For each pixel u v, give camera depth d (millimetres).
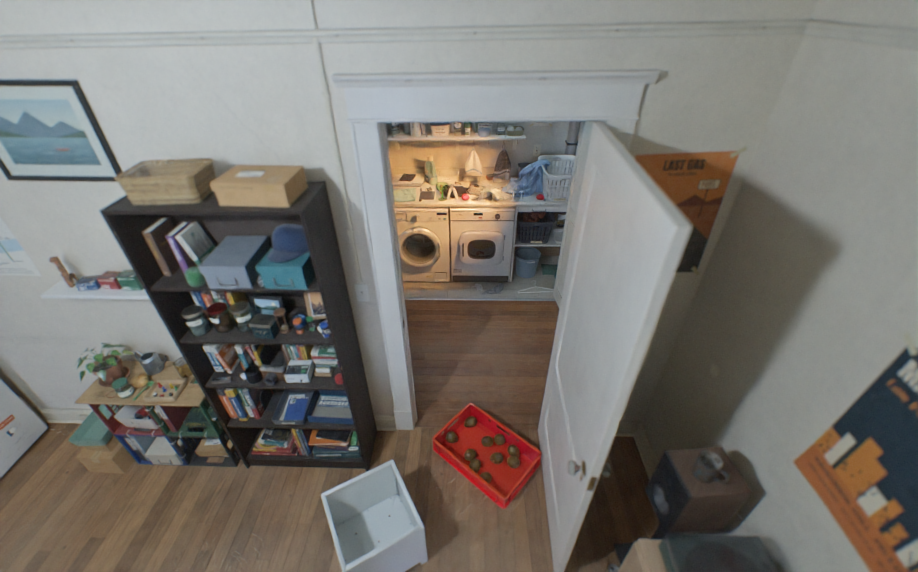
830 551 1315
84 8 1474
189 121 1695
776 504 1545
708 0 1388
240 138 1729
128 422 2473
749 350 1700
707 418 1992
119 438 2524
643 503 2423
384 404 2745
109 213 1582
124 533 2343
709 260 1987
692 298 2126
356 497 2269
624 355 1205
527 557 2205
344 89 1580
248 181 1541
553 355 2329
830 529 1315
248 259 1763
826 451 1329
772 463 1567
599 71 1492
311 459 2595
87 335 2468
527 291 4138
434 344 3546
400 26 1468
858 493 1221
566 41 1475
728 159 1698
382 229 1938
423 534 2003
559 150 4113
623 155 1293
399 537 1925
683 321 2219
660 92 1561
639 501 2433
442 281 4272
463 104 1595
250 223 1916
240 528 2353
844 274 1274
